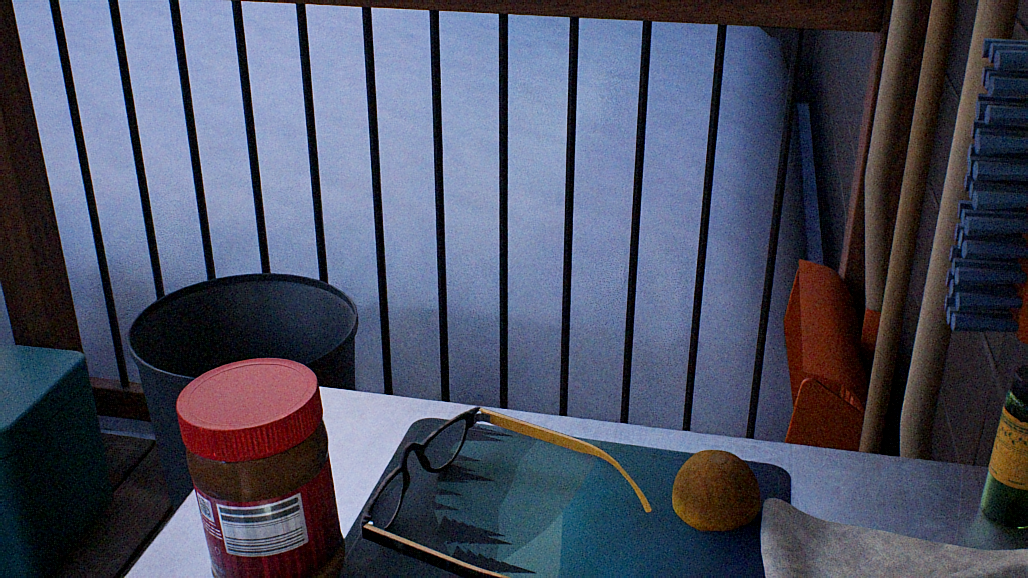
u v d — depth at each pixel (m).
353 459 0.731
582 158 2.733
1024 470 0.648
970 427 1.179
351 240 2.320
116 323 2.156
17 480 1.823
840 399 1.420
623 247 2.259
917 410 1.088
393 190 2.532
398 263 2.271
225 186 2.554
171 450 1.751
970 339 1.220
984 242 0.744
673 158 2.734
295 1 1.758
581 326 2.149
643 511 0.677
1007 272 0.749
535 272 2.219
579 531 0.660
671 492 0.695
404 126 2.964
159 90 3.275
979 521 0.673
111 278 2.345
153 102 3.163
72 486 1.984
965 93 0.952
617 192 2.522
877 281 1.510
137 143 1.958
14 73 1.964
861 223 1.690
